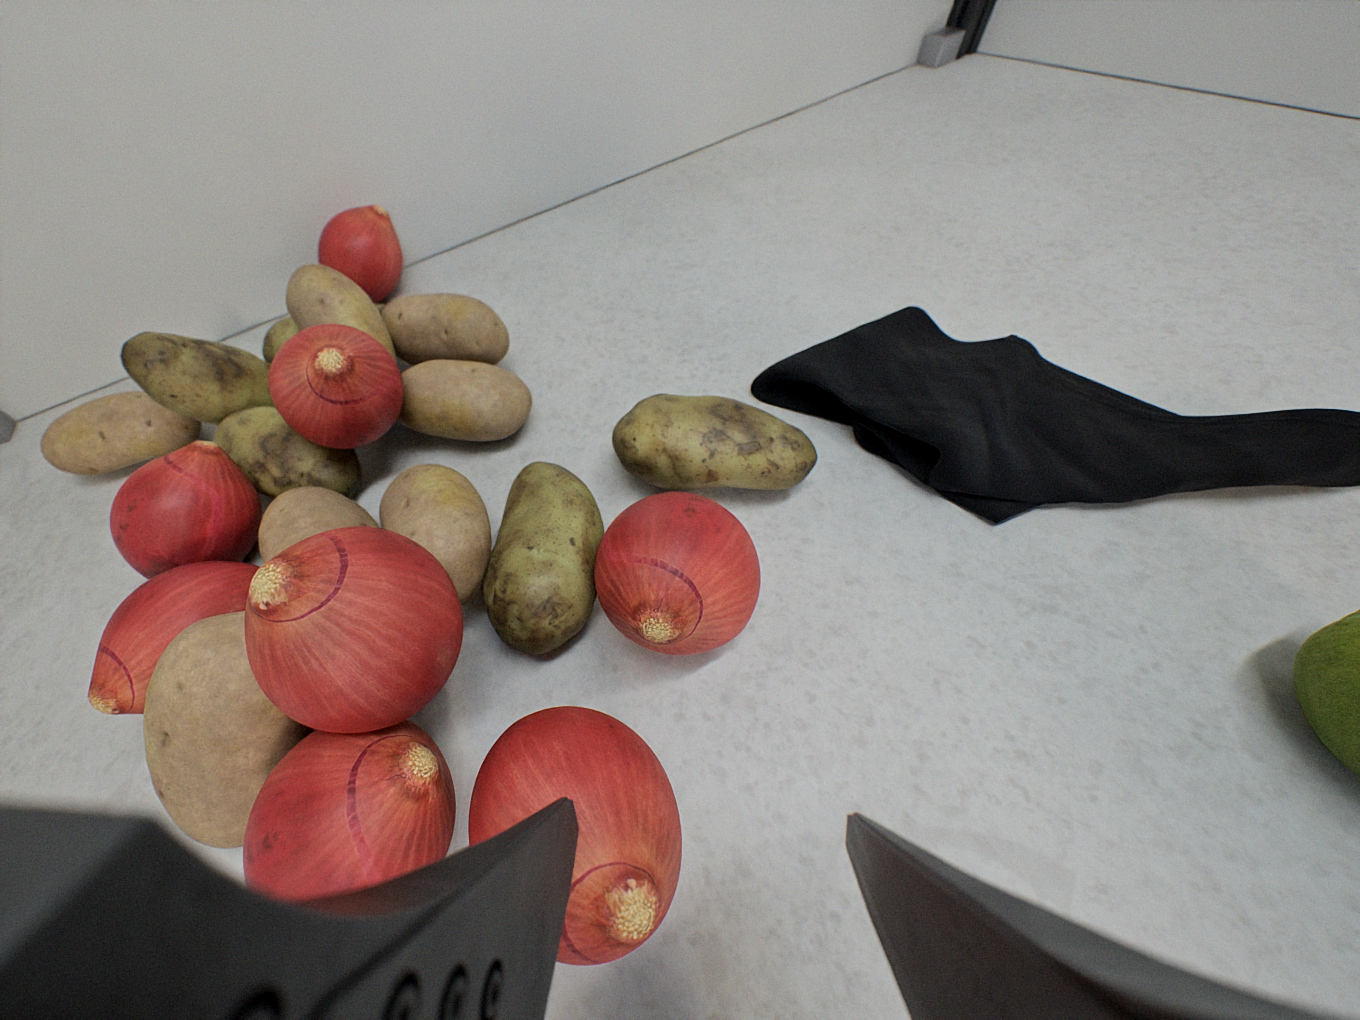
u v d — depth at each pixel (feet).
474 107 1.395
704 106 1.665
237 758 0.591
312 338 0.833
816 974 0.536
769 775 0.647
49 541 1.134
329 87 1.238
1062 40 1.646
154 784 0.603
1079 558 0.741
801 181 1.519
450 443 1.105
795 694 0.698
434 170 1.461
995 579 0.744
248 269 1.436
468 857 0.268
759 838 0.611
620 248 1.466
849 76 1.812
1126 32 1.518
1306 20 1.251
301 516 0.819
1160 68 1.490
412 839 0.508
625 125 1.600
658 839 0.459
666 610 0.579
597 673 0.759
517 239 1.602
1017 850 0.567
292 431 0.991
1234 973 0.489
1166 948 0.506
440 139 1.413
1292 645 0.636
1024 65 1.731
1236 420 0.762
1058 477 0.788
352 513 0.853
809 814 0.617
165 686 0.567
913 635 0.717
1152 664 0.649
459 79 1.337
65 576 1.062
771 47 1.624
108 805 0.765
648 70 1.517
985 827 0.583
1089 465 0.798
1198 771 0.580
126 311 1.382
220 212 1.318
